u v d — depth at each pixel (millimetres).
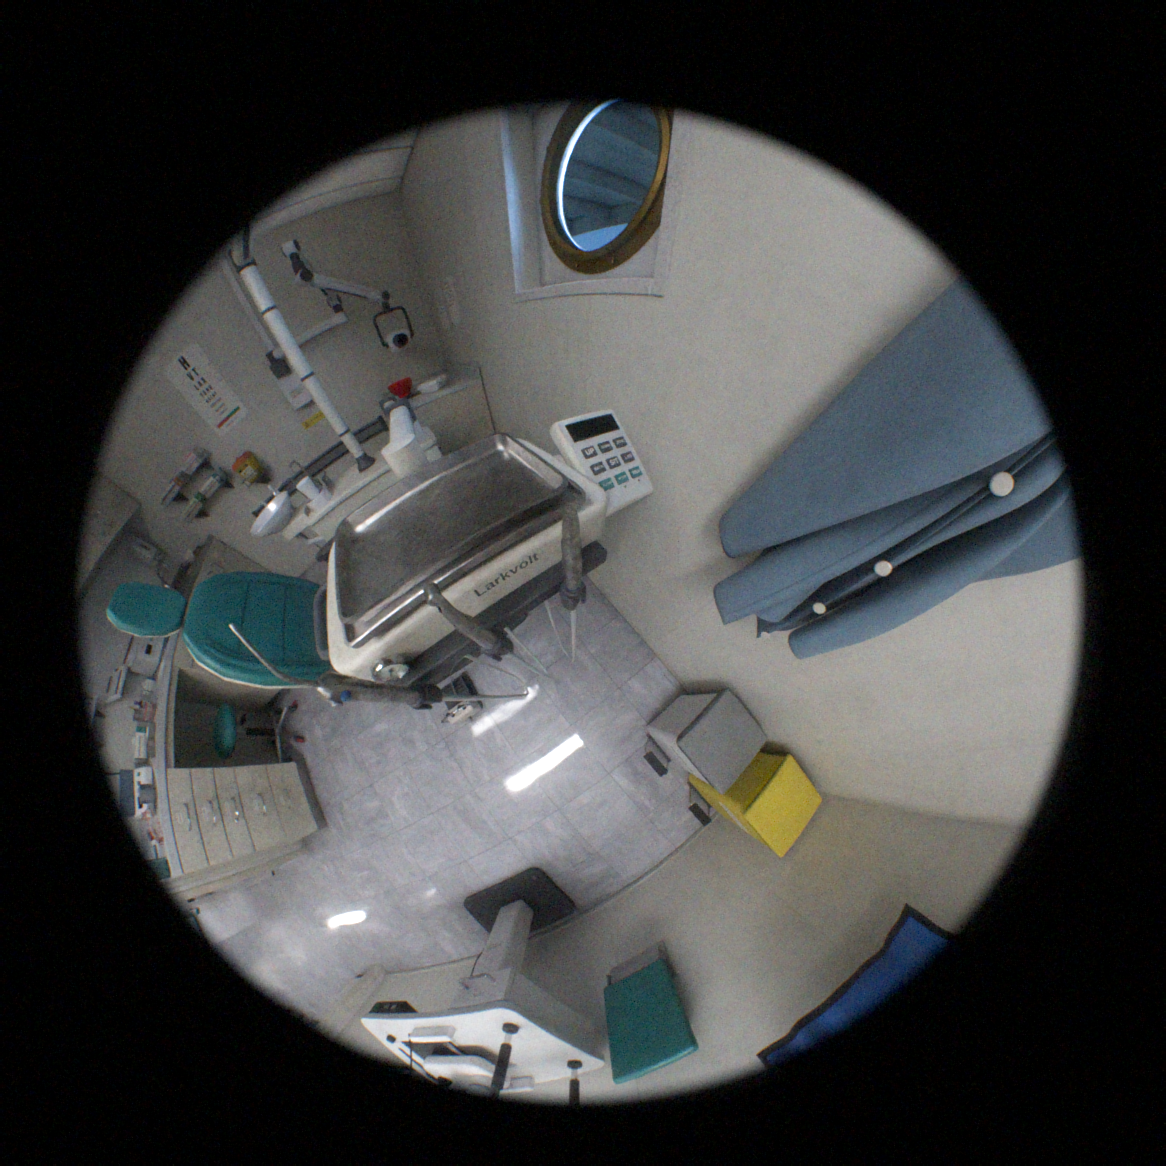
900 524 93
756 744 578
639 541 740
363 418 997
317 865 453
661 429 410
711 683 836
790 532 204
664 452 446
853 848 211
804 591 208
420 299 605
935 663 132
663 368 304
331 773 767
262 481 679
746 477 330
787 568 227
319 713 910
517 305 383
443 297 533
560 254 234
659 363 301
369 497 701
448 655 253
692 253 109
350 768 805
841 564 159
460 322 614
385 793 780
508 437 266
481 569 233
